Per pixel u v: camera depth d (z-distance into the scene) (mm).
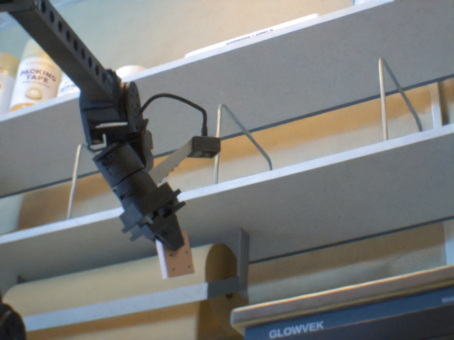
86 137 1381
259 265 1994
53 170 2223
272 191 1681
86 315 1663
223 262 1740
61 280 1814
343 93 1984
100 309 1658
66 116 2060
